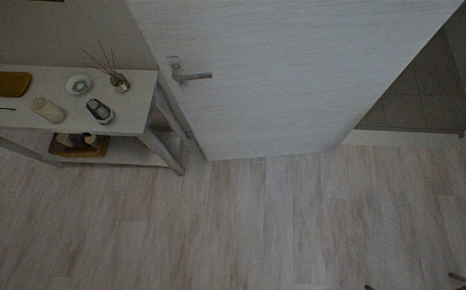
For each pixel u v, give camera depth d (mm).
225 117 1240
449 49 2171
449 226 1624
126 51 1073
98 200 1733
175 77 835
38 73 1165
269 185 1750
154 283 1532
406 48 879
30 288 1541
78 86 1123
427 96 1998
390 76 1025
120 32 976
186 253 1593
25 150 1535
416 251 1572
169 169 1809
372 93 1136
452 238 1597
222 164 1815
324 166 1794
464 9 2068
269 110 1209
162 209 1701
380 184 1736
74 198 1742
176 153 1641
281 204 1698
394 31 801
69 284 1541
